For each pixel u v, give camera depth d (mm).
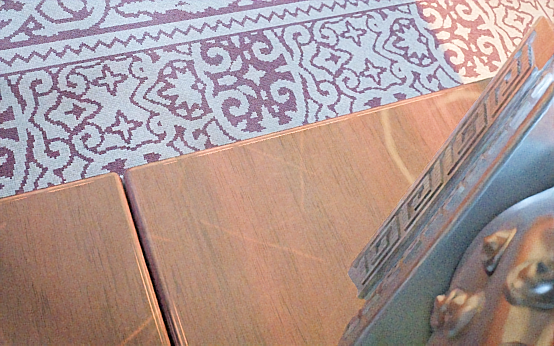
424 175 113
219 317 217
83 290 210
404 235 105
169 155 889
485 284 59
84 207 226
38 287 207
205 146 911
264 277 229
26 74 898
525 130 80
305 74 1026
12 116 858
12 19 940
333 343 222
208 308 218
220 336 213
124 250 221
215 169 247
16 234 214
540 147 79
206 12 1042
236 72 994
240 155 253
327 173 259
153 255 223
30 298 204
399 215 113
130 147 880
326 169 260
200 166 246
